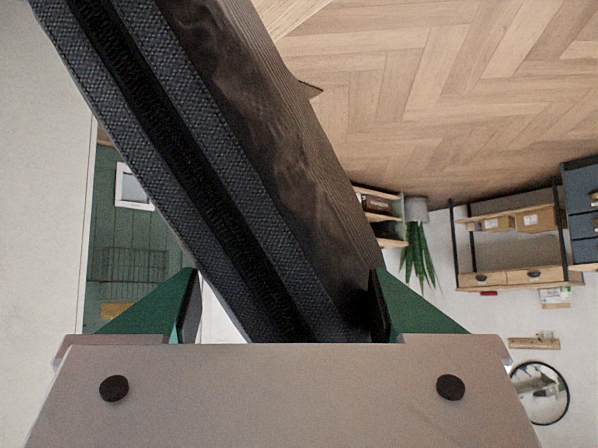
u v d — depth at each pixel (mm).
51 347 1339
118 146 142
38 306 1336
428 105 2337
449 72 2024
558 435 3620
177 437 93
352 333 165
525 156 3130
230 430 94
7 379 1253
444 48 1841
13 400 1253
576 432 3523
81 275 1427
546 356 3780
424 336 136
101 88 138
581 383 3550
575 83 2131
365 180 3609
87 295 2575
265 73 175
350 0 1551
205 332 2964
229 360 109
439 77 2065
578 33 1739
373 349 113
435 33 1742
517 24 1690
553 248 3846
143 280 2666
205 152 140
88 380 104
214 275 154
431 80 2089
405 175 3501
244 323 160
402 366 109
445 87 2157
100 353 110
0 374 1245
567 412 3596
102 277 2653
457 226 4533
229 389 102
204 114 138
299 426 95
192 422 96
